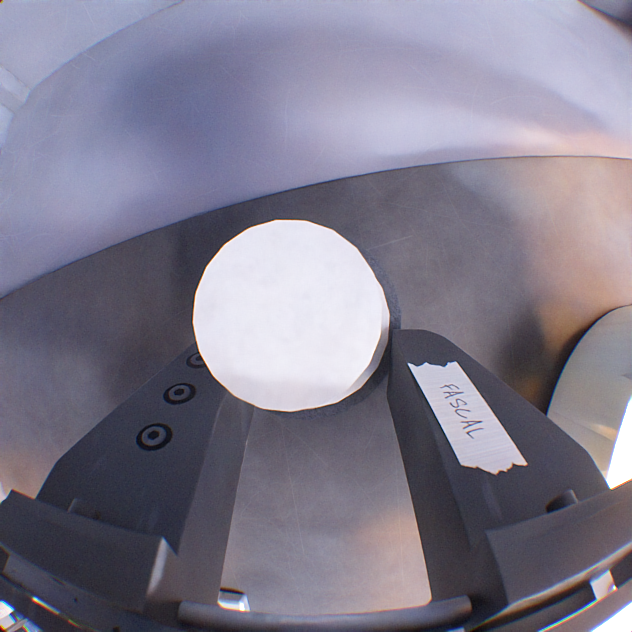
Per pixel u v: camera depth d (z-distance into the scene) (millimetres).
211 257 133
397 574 116
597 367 93
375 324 76
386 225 129
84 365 135
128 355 133
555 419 108
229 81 149
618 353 84
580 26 138
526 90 136
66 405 134
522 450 56
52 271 149
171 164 147
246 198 141
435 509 57
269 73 147
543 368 119
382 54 144
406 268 127
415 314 125
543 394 118
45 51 143
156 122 151
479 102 137
